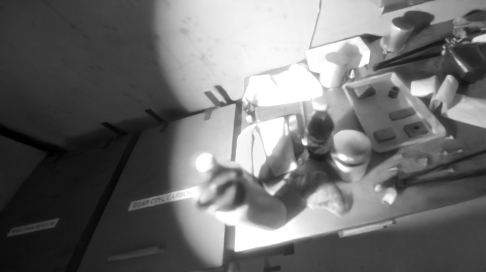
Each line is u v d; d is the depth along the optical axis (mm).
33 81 663
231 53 724
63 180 720
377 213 379
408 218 1024
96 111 832
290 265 1009
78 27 557
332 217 393
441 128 432
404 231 991
